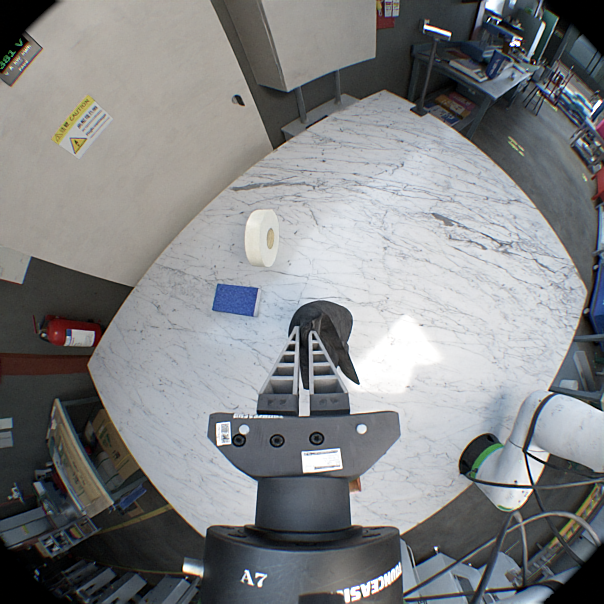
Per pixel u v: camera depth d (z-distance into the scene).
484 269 0.517
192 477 0.552
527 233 0.498
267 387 0.145
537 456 0.203
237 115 0.532
